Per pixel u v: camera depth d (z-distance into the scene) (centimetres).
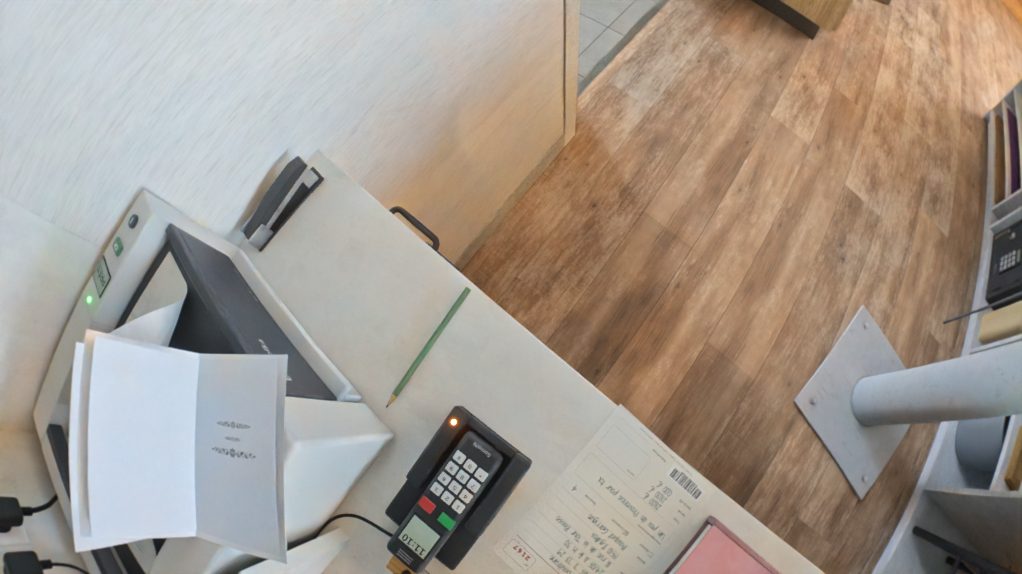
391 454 44.5
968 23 145.0
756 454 106.4
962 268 109.3
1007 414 45.0
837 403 105.2
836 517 96.2
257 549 23.6
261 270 52.9
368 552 41.5
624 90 144.8
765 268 121.2
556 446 43.0
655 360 117.9
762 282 120.1
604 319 123.0
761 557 34.7
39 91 19.7
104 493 17.9
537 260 130.2
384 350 47.9
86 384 19.7
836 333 112.2
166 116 34.5
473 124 88.9
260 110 45.3
